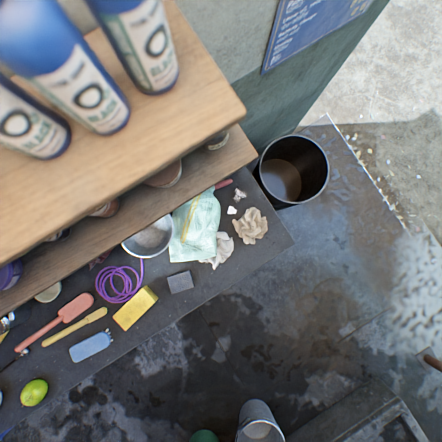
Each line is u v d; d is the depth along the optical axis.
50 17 0.171
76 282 0.981
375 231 1.835
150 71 0.270
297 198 1.665
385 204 1.850
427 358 1.736
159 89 0.305
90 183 0.313
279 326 1.783
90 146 0.317
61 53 0.187
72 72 0.204
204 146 0.635
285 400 1.745
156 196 0.644
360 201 1.852
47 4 0.169
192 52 0.326
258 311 1.791
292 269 1.814
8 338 0.965
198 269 0.985
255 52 0.600
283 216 1.843
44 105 0.273
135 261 0.987
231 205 1.004
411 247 1.827
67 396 1.746
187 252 0.952
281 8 0.501
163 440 1.725
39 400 0.896
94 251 0.633
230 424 1.733
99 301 0.975
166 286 0.980
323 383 1.755
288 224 1.838
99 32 0.328
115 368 1.760
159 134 0.318
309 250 1.824
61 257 0.632
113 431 1.729
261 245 0.993
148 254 0.933
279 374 1.758
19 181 0.313
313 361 1.765
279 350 1.771
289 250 1.824
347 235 1.833
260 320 1.786
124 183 0.313
